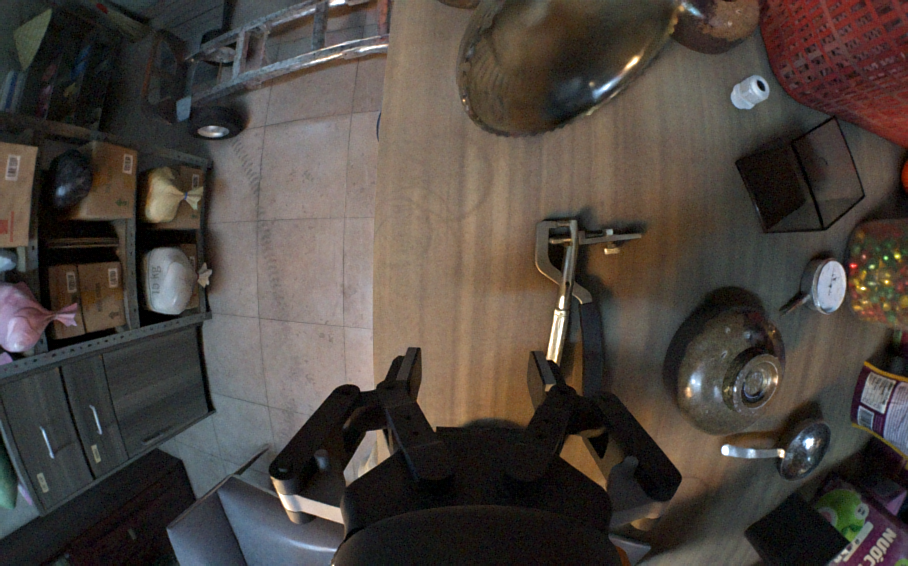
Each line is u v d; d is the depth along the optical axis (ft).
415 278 0.934
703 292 0.851
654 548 0.977
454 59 0.840
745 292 0.834
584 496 0.286
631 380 0.907
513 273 0.905
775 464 0.885
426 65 0.850
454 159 0.881
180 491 4.945
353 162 4.128
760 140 0.762
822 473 0.862
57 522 2.373
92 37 3.236
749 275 0.826
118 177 2.580
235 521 3.382
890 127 0.541
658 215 0.840
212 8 3.626
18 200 1.386
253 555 3.343
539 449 0.322
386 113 0.881
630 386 0.910
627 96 0.803
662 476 0.292
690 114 0.786
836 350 0.805
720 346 0.706
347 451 0.416
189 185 3.863
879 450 0.743
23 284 1.559
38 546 1.746
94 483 2.342
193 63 3.387
